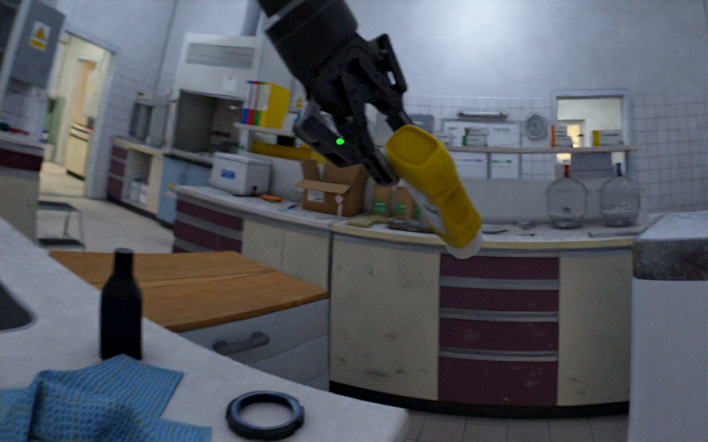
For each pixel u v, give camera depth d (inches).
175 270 34.28
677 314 37.18
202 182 145.05
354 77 12.76
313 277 64.74
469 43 199.88
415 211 81.69
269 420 11.61
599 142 92.93
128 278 13.06
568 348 58.90
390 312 62.37
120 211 136.17
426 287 64.21
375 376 57.38
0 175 45.60
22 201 50.40
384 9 208.84
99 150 145.77
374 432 12.69
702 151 173.20
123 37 171.12
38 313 10.24
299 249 66.80
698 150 173.54
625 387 55.06
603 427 51.12
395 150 12.77
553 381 56.56
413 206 81.59
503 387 56.51
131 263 13.55
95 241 89.10
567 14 203.33
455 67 195.55
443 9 207.36
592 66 192.60
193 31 209.11
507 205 91.21
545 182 92.89
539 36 199.65
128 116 170.55
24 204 50.79
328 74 11.81
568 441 48.05
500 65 194.99
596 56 194.38
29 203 52.33
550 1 206.41
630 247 65.84
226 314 28.15
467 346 59.80
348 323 61.37
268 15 11.12
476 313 62.67
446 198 12.35
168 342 14.59
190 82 162.79
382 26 205.25
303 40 10.94
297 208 78.65
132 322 12.20
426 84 192.89
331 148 10.92
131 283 13.09
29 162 54.68
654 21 199.62
